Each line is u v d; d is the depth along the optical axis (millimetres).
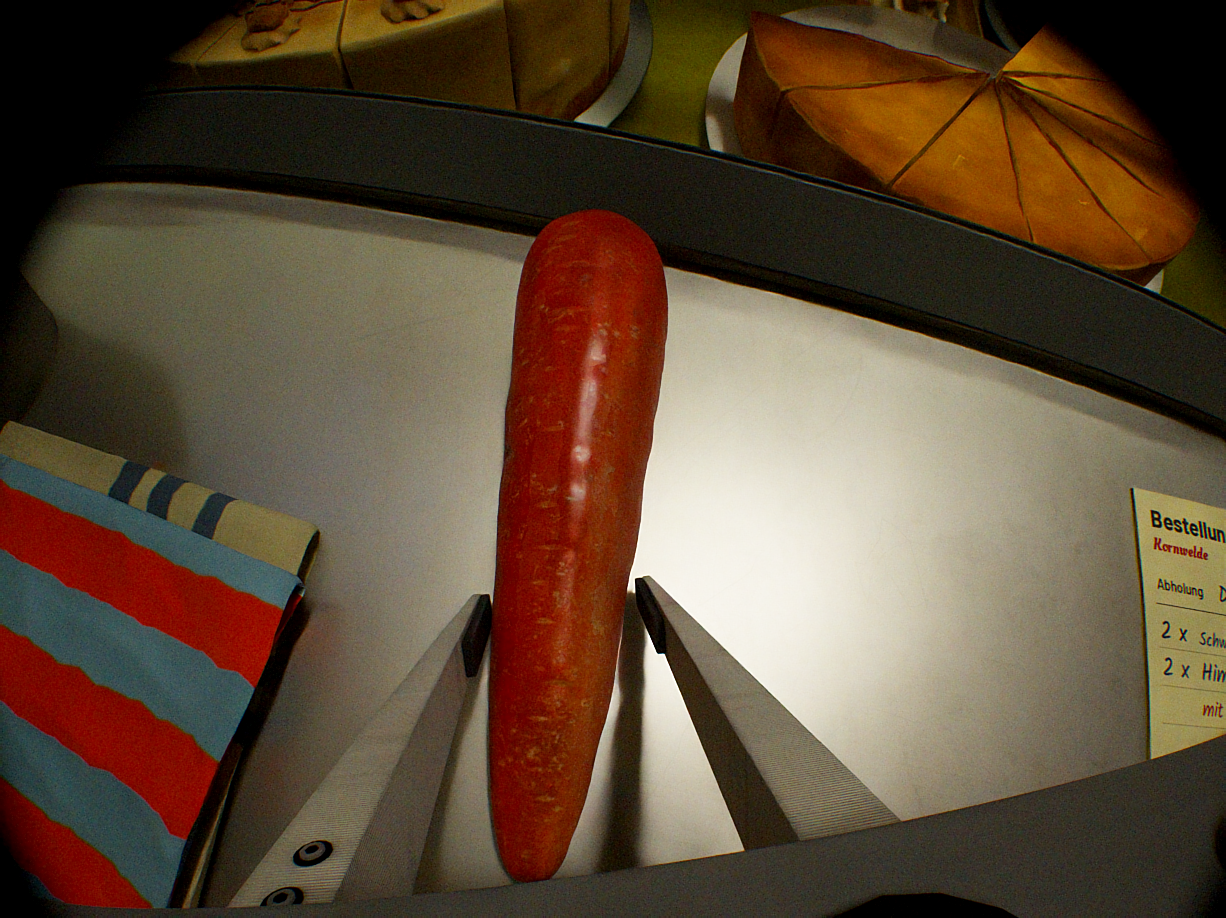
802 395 173
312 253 180
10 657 134
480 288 178
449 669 101
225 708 128
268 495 159
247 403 166
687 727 147
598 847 139
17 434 151
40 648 135
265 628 132
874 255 167
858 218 161
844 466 168
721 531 161
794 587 158
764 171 159
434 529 158
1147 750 150
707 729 86
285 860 52
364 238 182
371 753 71
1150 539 165
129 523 138
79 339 170
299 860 51
